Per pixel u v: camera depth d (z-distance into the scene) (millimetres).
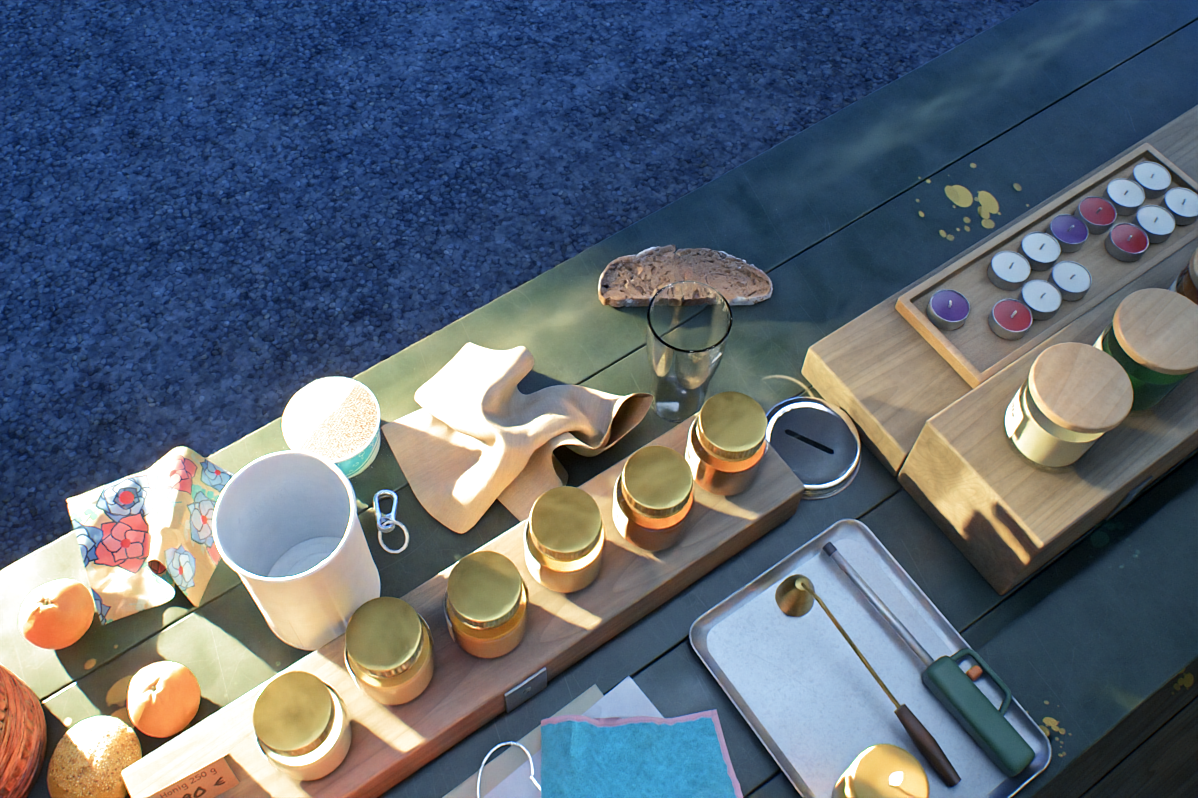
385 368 1224
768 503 1083
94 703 1038
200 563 1088
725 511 1078
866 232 1325
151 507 1135
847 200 1349
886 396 1155
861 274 1294
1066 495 1025
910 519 1140
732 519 1074
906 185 1362
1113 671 1063
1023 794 1006
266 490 1011
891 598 1093
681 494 993
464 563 958
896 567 1102
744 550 1121
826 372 1177
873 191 1357
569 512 983
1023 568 1043
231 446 1174
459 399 1146
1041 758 1014
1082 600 1098
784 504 1090
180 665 1024
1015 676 1059
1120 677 1060
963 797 1000
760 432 1025
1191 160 1322
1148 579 1110
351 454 1116
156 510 1131
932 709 1039
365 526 1130
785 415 1177
